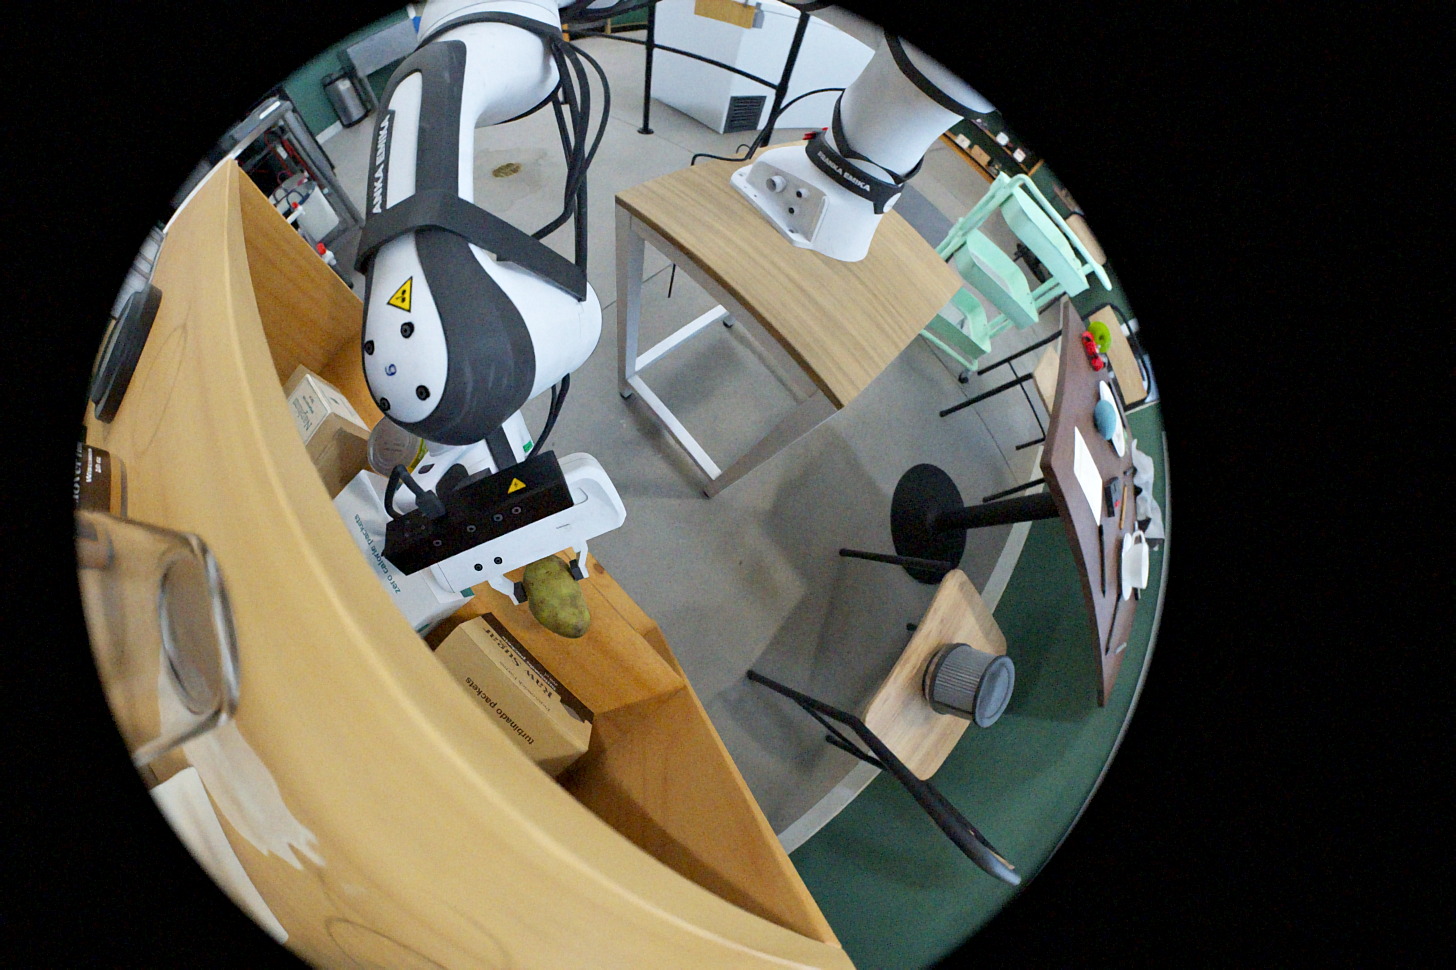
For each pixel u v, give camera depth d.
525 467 0.222
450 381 0.145
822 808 0.871
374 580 0.078
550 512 0.226
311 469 0.081
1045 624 0.618
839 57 0.686
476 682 0.344
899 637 0.976
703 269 0.383
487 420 0.172
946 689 0.448
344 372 0.490
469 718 0.071
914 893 0.370
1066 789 0.227
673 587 0.996
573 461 0.341
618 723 0.435
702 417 1.050
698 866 0.161
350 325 0.477
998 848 0.286
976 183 1.364
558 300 0.196
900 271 0.378
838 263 0.375
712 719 0.953
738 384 1.063
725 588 0.996
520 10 0.076
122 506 0.062
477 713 0.075
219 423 0.065
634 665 0.444
